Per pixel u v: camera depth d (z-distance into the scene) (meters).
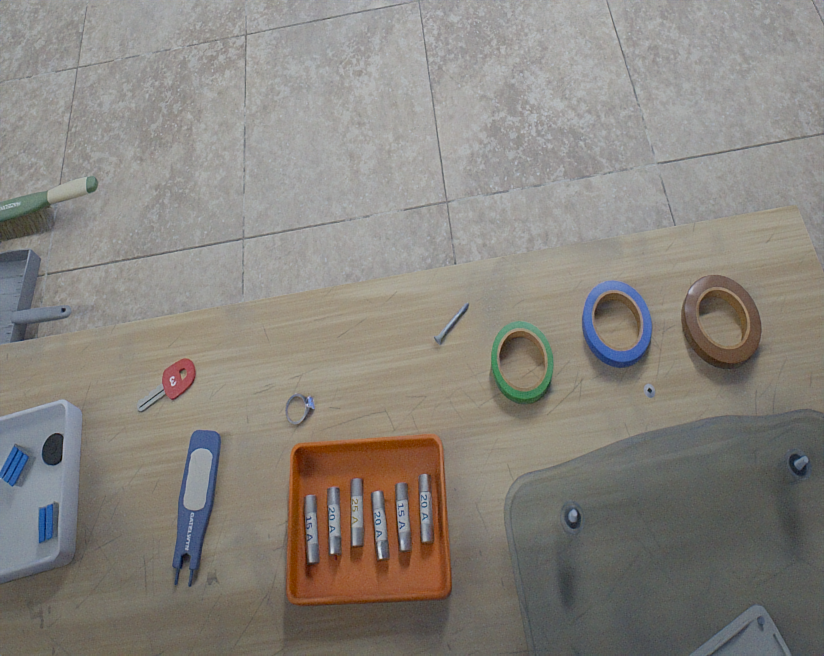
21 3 2.019
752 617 0.510
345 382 0.635
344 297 0.672
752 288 0.626
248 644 0.552
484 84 1.684
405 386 0.627
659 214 1.477
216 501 0.603
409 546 0.557
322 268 1.521
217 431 0.630
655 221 1.471
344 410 0.624
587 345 0.622
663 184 1.507
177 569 0.578
